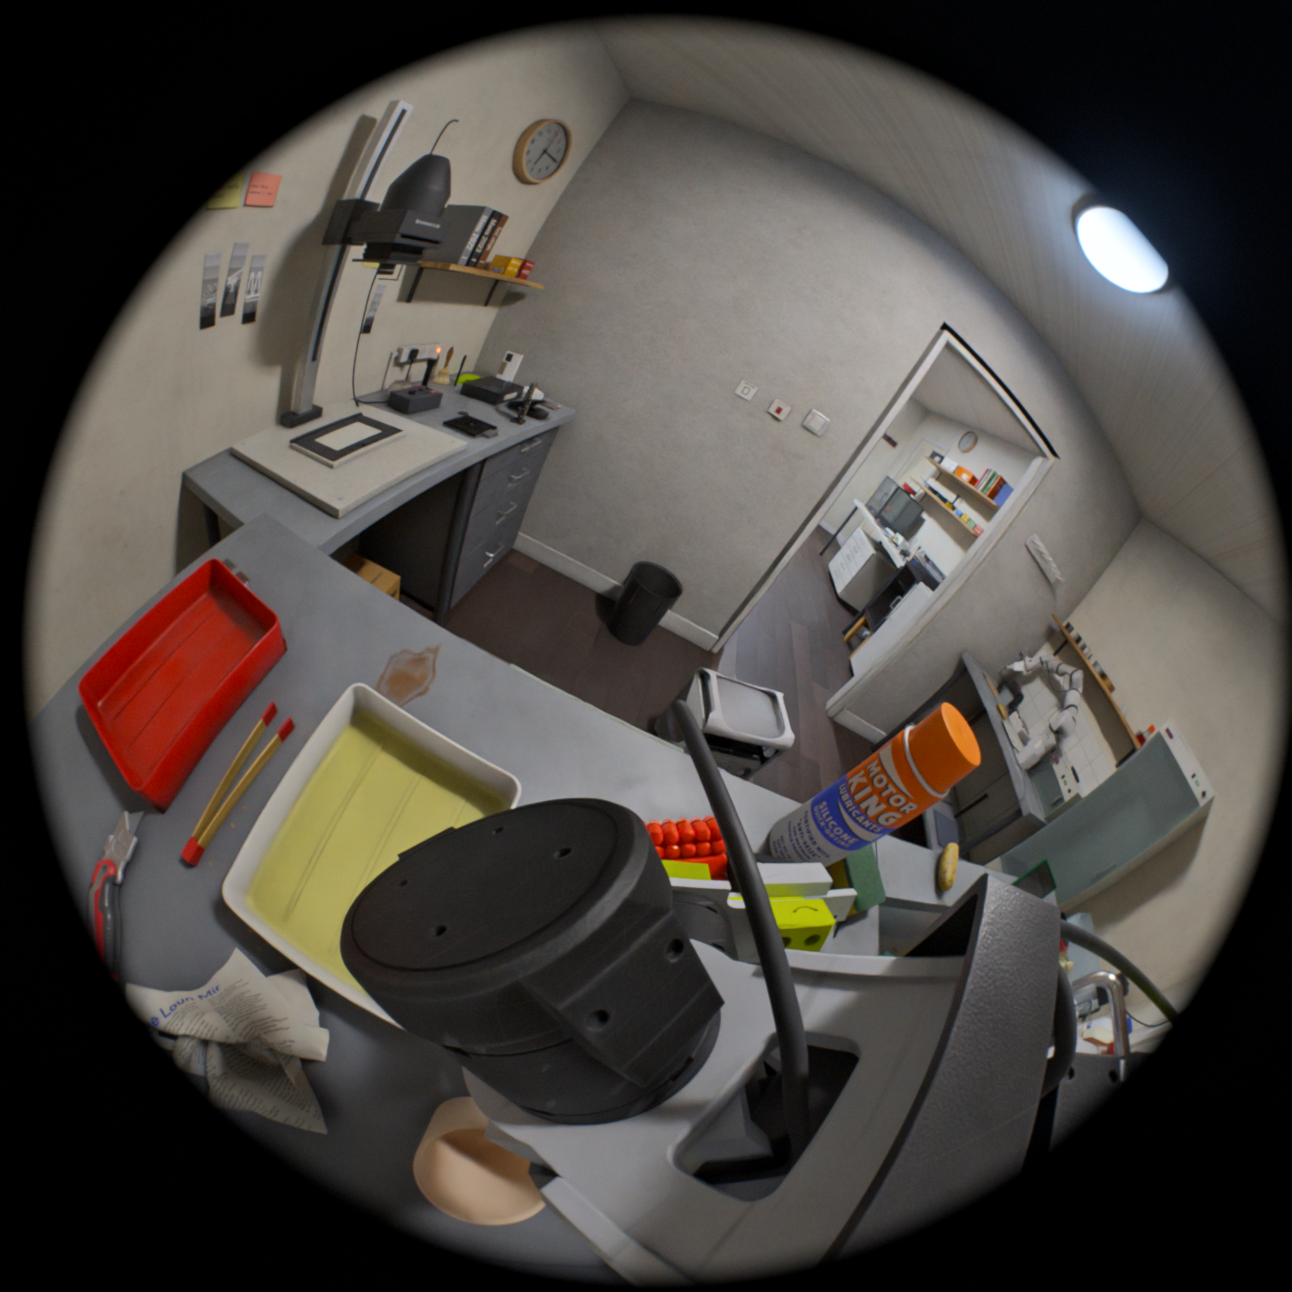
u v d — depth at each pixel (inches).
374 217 11.27
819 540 190.75
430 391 38.55
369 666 13.86
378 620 15.38
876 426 54.62
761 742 55.17
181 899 3.87
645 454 65.31
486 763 12.23
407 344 37.38
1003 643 70.28
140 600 13.94
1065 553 53.14
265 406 21.41
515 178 24.38
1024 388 38.49
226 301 8.76
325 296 16.93
